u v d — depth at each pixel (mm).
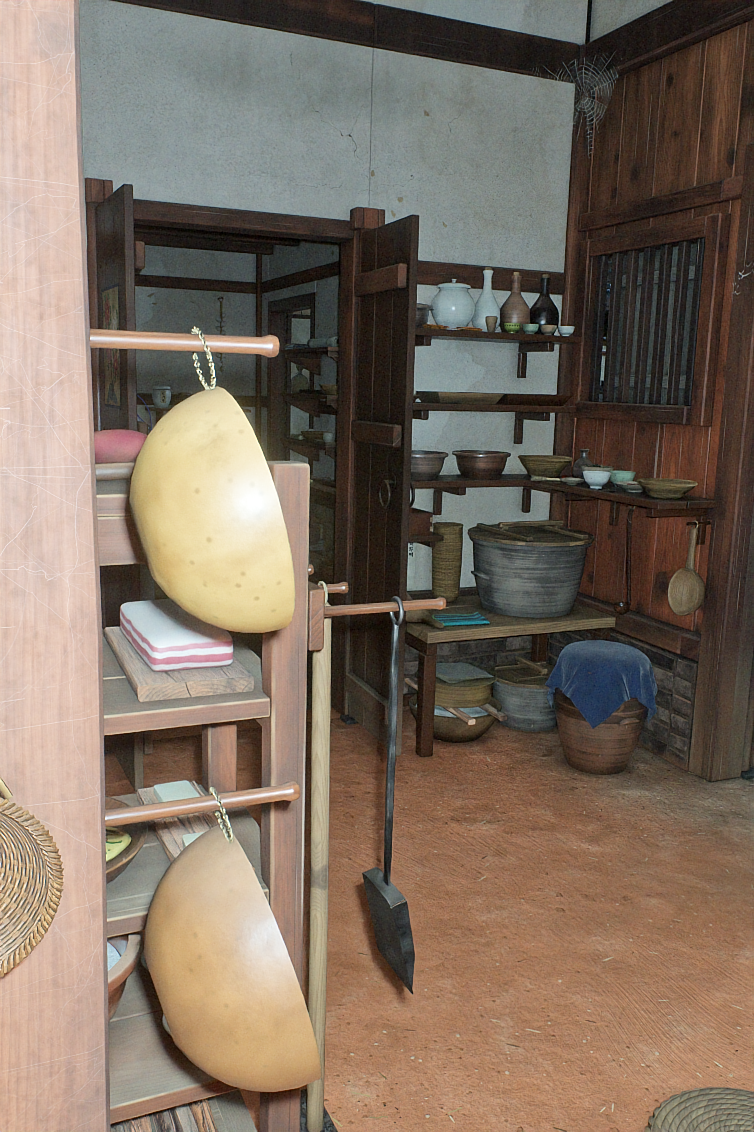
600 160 4081
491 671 4018
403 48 3743
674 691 3723
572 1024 2194
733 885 2837
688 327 3789
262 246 7832
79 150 549
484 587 3977
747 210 3278
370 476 3777
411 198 3881
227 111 3539
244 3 3482
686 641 3663
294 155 3665
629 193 3922
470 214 3995
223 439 633
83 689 593
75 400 563
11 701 577
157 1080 1145
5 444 551
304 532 1066
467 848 3017
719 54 3443
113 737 3606
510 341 4015
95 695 600
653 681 3660
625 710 3517
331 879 2805
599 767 3609
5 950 540
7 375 546
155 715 1038
